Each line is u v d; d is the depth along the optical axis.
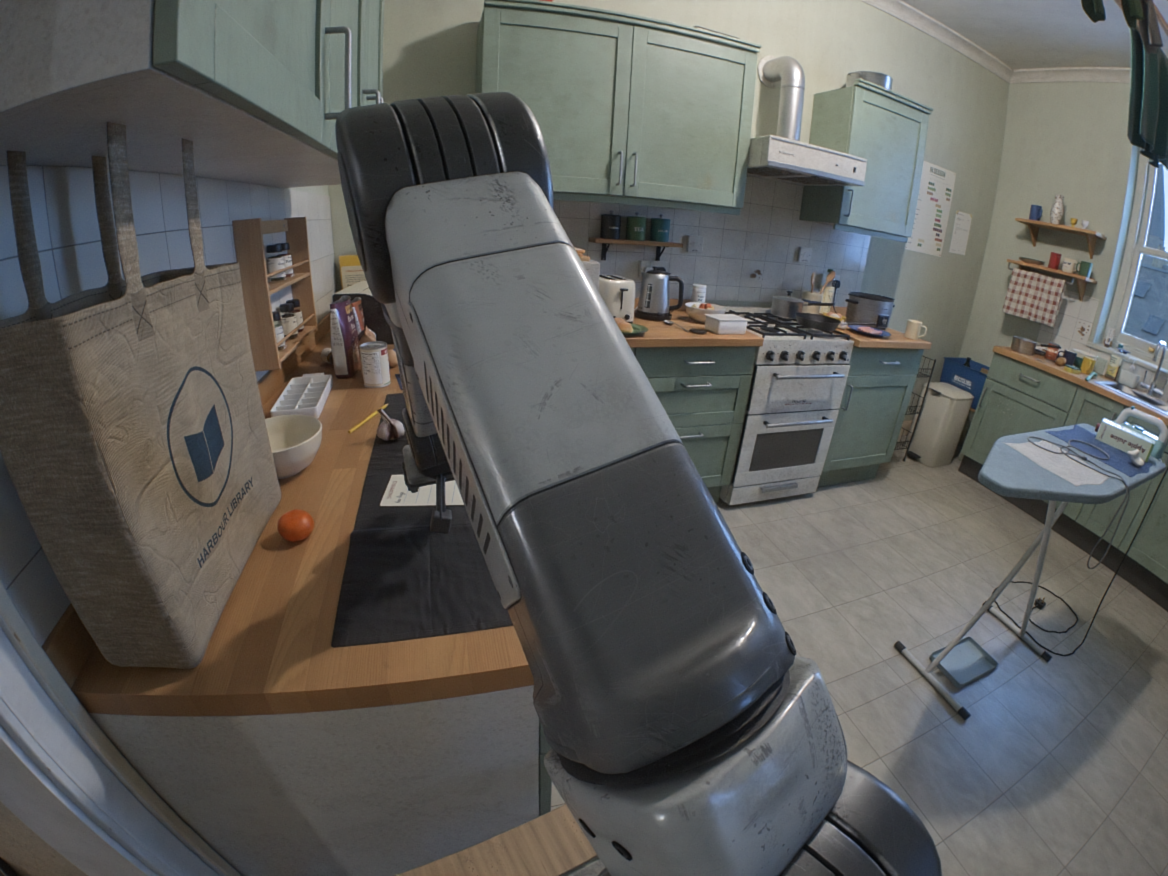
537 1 1.472
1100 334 2.240
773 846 0.114
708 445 2.236
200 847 0.498
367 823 0.569
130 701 0.385
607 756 0.121
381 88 1.191
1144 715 1.060
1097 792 0.883
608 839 0.129
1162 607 1.527
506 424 0.152
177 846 0.458
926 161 2.508
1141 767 0.888
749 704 0.124
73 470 0.310
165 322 0.415
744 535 2.233
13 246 0.325
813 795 0.127
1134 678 1.223
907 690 1.394
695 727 0.119
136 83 0.220
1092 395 1.930
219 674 0.431
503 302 0.171
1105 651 1.386
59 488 0.315
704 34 1.661
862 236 2.614
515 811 0.637
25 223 0.295
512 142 0.201
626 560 0.142
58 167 0.376
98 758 0.373
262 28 0.343
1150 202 1.792
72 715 0.346
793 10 1.959
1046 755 1.062
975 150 2.558
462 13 1.684
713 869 0.104
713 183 1.972
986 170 2.646
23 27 0.152
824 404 2.293
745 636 0.134
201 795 0.472
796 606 1.797
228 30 0.265
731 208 2.055
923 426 2.970
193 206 0.457
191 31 0.215
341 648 0.489
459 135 0.192
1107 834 0.749
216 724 0.425
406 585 0.589
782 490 2.463
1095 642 1.442
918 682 1.419
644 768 0.121
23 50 0.160
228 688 0.418
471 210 0.186
